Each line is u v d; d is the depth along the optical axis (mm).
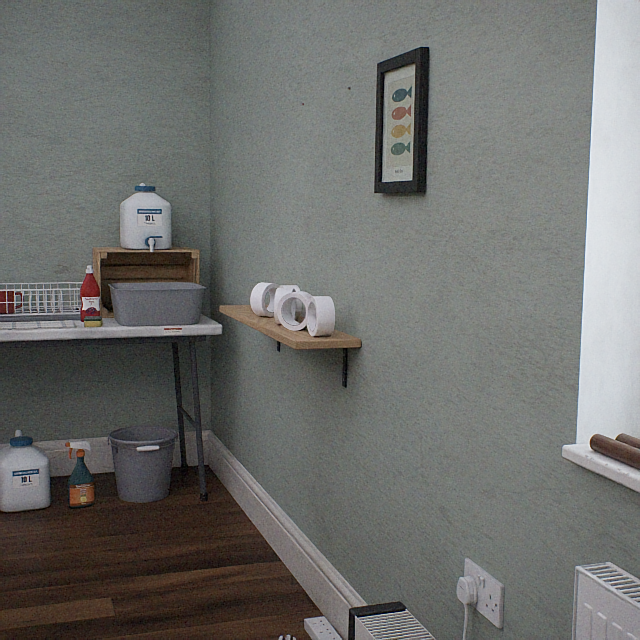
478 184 1794
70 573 3011
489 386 1774
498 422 1745
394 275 2198
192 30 4064
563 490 1544
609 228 1476
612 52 1438
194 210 4163
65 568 3052
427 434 2047
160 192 4105
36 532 3385
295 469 3022
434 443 2014
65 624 2643
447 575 1971
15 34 3835
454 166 1888
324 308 2404
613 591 1265
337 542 2644
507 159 1687
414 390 2107
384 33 2216
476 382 1824
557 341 1549
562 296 1531
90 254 4040
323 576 2721
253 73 3393
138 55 4003
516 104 1652
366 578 2431
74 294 3693
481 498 1817
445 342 1949
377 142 2216
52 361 4044
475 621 1856
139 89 4022
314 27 2713
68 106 3937
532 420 1630
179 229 4152
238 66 3607
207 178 4165
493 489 1771
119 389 4153
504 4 1682
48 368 4042
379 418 2314
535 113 1594
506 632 1738
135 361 4161
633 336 1516
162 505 3709
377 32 2257
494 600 1761
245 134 3531
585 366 1493
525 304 1642
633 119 1465
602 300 1488
